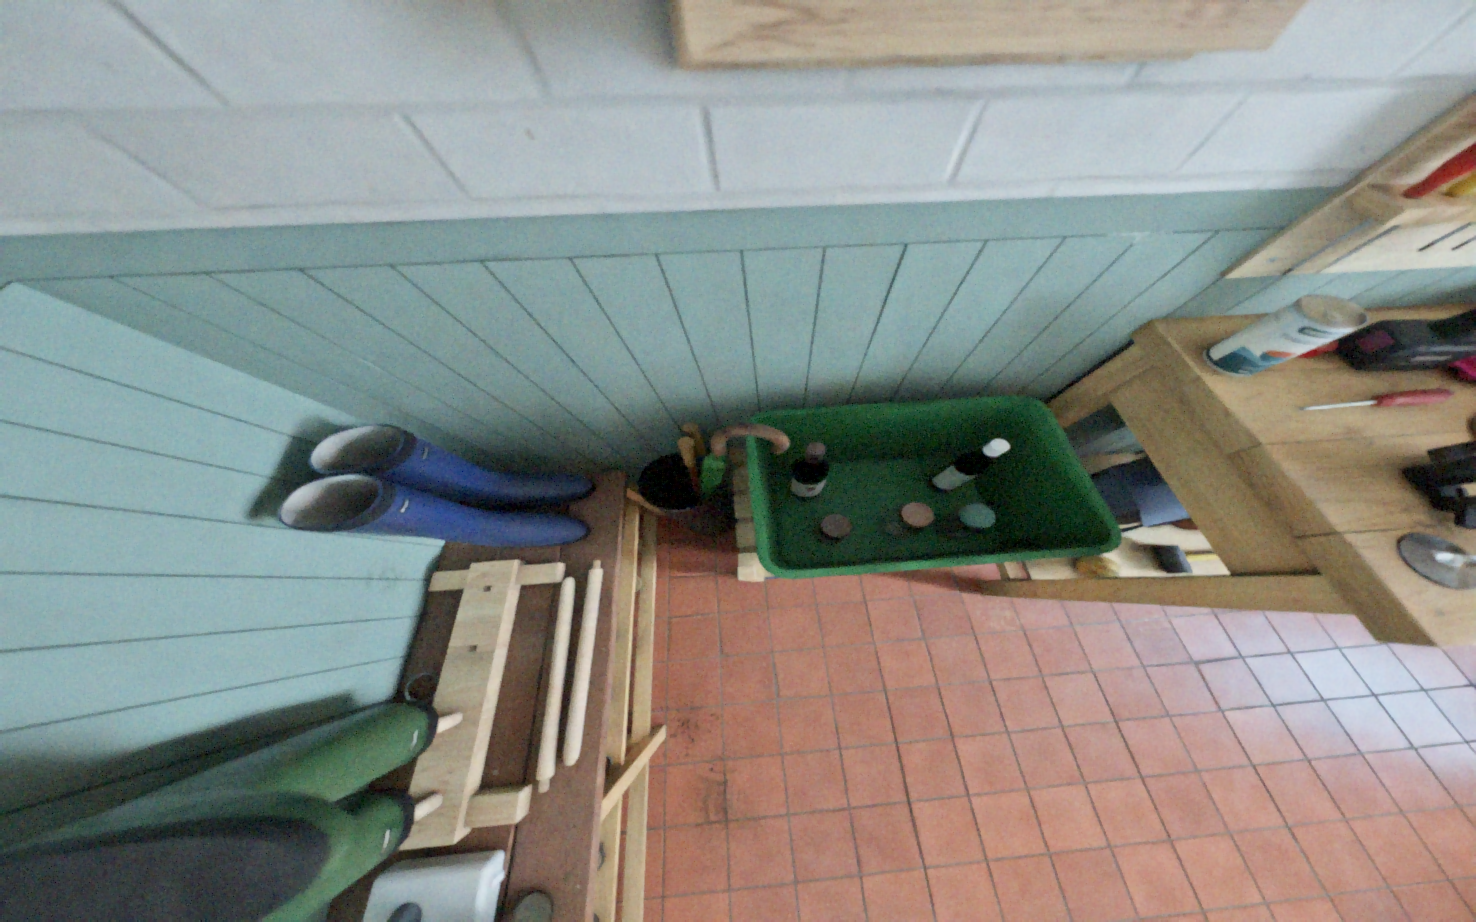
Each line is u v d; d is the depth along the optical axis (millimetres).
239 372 547
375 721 531
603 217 368
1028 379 757
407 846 577
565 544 841
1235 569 542
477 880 554
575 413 747
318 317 462
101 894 258
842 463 944
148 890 261
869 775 990
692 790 973
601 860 725
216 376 523
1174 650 1138
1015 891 887
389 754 517
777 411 698
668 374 640
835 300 502
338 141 295
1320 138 350
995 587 1130
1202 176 377
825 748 1019
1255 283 534
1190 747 1023
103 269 380
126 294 410
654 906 872
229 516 519
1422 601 387
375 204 342
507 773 652
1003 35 218
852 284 477
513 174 327
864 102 297
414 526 601
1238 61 290
